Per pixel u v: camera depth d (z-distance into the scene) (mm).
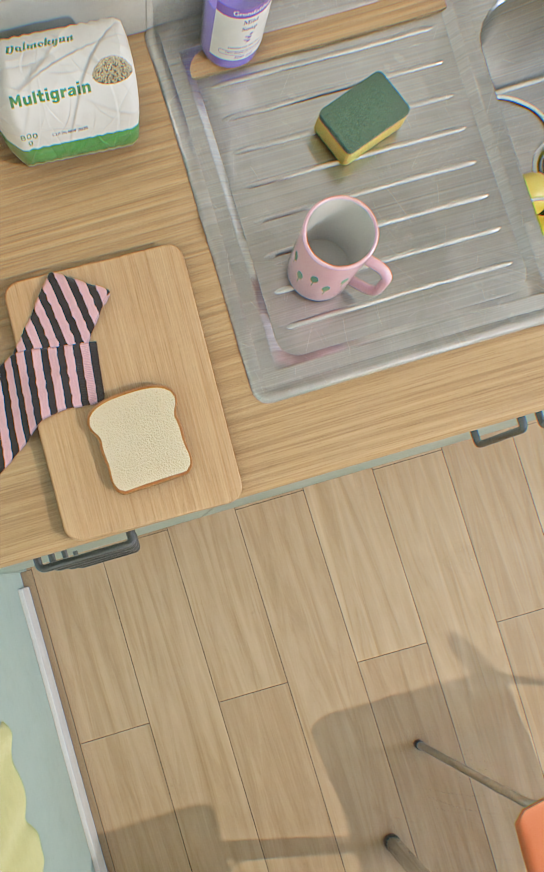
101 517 805
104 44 728
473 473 1727
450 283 837
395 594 1714
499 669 1706
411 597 1713
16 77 727
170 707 1702
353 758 1696
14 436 821
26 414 811
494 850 1687
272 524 1721
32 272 834
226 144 845
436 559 1718
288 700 1702
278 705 1702
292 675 1705
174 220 837
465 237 837
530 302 830
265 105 845
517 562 1717
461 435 1309
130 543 894
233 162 844
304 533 1720
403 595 1714
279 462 824
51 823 1325
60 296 809
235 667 1706
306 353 834
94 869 1598
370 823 1690
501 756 1697
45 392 806
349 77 849
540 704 1702
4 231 836
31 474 823
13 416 818
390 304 836
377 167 844
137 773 1695
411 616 1711
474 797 1692
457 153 844
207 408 811
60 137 779
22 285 817
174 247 819
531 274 835
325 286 785
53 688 1657
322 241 830
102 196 838
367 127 811
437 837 1688
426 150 845
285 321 835
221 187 836
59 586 1715
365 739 1698
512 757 1696
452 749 1697
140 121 842
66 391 806
